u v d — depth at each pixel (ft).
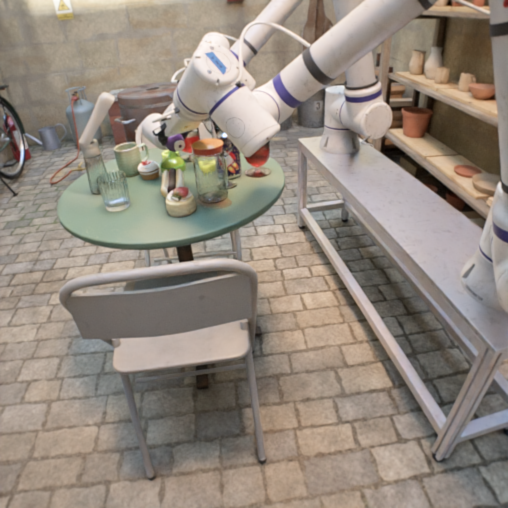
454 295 3.085
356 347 4.929
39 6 10.801
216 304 2.488
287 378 4.595
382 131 5.139
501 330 2.727
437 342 4.893
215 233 3.004
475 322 2.816
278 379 4.600
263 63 12.653
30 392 4.506
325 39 2.425
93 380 4.656
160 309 2.397
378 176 5.099
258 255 6.759
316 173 9.601
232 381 4.610
